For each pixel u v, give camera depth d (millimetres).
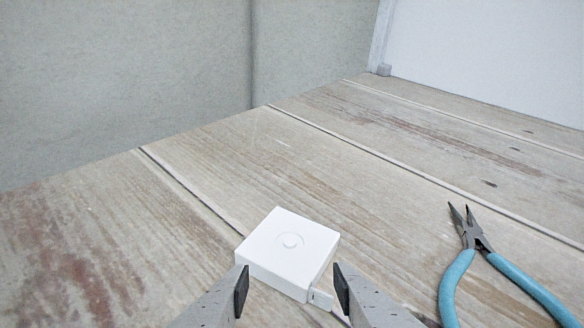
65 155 775
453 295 179
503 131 390
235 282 135
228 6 923
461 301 185
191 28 870
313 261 184
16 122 675
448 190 278
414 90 498
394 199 262
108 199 240
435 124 394
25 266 186
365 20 739
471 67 467
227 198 250
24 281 178
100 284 179
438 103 457
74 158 793
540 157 339
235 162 294
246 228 224
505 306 184
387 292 187
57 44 669
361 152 324
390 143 344
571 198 279
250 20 999
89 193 244
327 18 809
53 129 732
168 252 201
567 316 172
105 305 169
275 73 1018
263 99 1109
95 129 800
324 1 797
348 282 131
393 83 521
